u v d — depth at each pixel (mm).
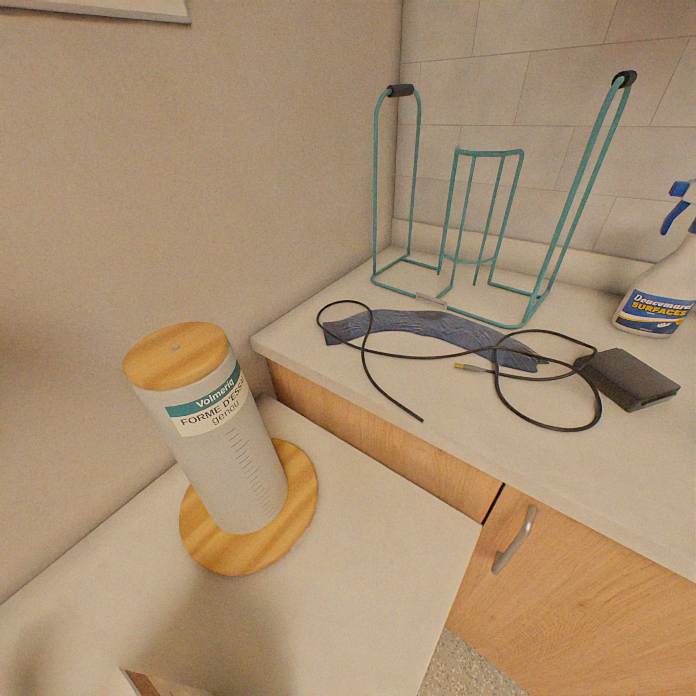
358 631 366
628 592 385
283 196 532
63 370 369
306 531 446
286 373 614
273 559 414
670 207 528
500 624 651
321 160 570
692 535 301
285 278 603
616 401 420
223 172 437
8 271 305
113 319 392
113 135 331
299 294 651
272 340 568
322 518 465
